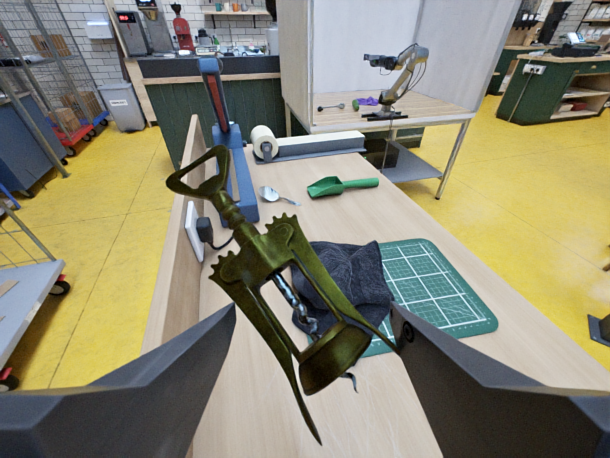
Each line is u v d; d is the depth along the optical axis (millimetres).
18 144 2298
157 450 70
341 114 1846
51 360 1230
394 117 1738
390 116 1677
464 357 76
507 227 2025
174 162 2594
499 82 5615
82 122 3314
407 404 308
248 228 129
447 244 532
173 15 3772
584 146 3363
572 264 1711
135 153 3225
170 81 2145
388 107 1707
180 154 2555
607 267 1649
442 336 88
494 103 5214
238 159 732
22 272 1401
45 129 2666
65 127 3227
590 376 332
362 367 342
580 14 5341
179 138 2463
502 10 1587
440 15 2035
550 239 1911
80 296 1520
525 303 419
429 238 548
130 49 3602
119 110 3654
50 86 3864
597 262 1725
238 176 650
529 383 65
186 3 3734
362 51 2322
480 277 463
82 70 3556
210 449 276
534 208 2233
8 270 1413
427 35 2202
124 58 3434
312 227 579
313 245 484
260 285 125
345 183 685
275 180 755
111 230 2011
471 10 1780
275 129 2671
